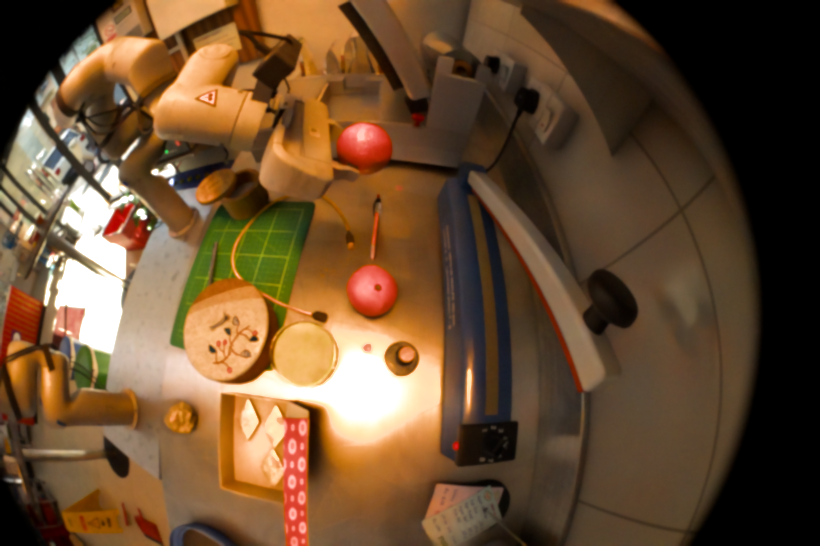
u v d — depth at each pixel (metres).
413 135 0.370
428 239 0.391
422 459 0.295
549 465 0.246
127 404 0.415
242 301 0.303
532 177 0.331
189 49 0.406
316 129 0.246
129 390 0.449
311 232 0.396
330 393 0.323
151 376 0.474
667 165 0.068
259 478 0.283
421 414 0.313
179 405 0.292
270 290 0.363
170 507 0.251
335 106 0.446
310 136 0.236
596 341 0.105
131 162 0.318
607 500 0.124
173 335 0.342
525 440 0.295
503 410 0.249
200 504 0.262
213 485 0.275
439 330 0.347
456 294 0.308
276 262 0.377
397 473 0.289
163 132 0.153
